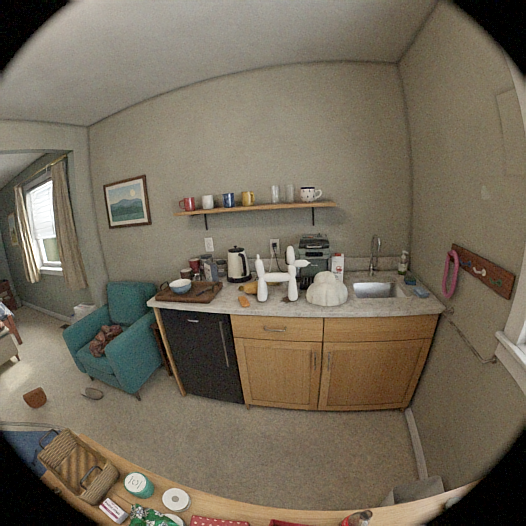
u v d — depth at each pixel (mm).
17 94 699
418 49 799
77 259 2132
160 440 1179
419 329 1030
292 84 1359
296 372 1270
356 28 827
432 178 1069
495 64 326
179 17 700
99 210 1998
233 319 1248
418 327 1028
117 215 1941
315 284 1208
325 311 1104
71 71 818
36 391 1175
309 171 1509
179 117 1587
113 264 2132
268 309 1177
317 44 1044
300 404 1336
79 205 1822
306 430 1263
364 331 1100
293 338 1199
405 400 1166
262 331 1228
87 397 1449
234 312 1211
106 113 1623
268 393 1368
